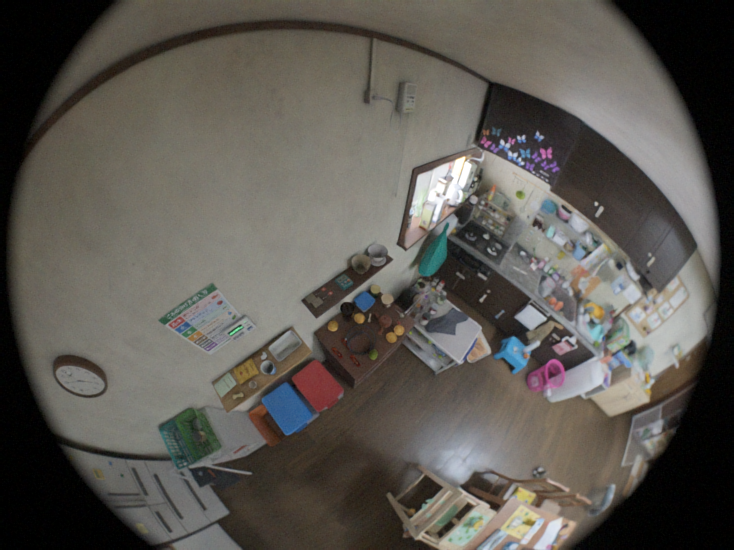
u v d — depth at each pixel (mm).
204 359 711
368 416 1622
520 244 2043
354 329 1388
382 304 1490
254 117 401
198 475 692
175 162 320
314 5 197
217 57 237
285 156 537
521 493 608
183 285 495
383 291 1932
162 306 457
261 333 935
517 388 1702
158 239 373
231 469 945
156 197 323
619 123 230
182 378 643
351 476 1202
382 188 974
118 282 306
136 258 337
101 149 152
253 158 470
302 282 954
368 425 1561
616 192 757
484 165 1937
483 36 254
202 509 465
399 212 1244
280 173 560
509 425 1424
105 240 242
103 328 279
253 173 497
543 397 1555
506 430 1392
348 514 905
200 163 371
